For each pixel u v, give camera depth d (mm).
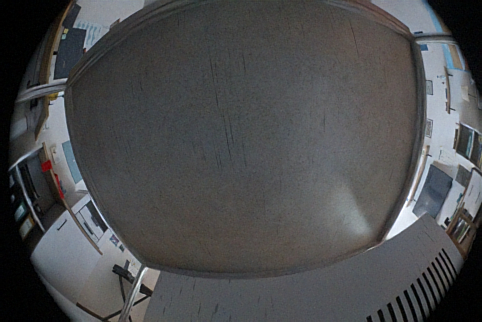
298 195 470
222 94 352
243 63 321
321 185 456
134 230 579
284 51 306
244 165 427
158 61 306
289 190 461
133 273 1027
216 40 294
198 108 365
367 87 326
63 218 331
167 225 538
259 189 459
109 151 408
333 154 414
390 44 241
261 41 296
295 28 275
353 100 347
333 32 268
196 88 344
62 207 386
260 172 436
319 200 481
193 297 72
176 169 434
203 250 600
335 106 358
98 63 269
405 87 300
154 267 685
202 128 386
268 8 251
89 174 449
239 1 241
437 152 887
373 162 424
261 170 434
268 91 349
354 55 290
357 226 559
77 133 369
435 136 901
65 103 269
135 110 358
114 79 309
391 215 549
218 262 643
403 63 260
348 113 363
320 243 588
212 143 402
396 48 241
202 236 555
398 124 363
